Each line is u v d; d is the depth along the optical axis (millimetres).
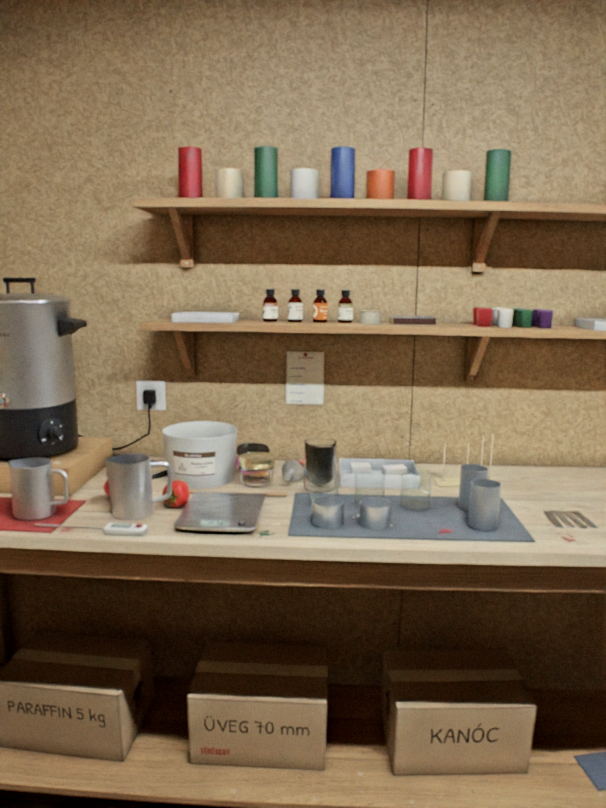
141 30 1602
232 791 1457
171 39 1603
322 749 1513
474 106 1603
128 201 1691
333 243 1688
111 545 1244
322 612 1903
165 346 1764
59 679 1551
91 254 1723
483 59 1579
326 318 1625
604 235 1651
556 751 1588
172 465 1562
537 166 1625
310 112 1625
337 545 1233
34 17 1606
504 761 1505
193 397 1790
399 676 1590
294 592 1894
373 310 1636
